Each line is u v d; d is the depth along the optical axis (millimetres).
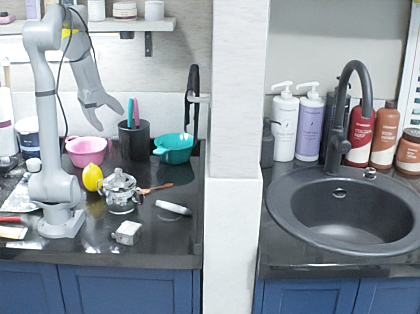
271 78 1464
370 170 1350
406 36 1398
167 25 1289
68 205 1040
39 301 1115
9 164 1357
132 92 1489
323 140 1456
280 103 1389
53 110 985
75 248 1021
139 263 1024
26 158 1423
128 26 1290
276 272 995
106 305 1114
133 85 1487
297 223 1132
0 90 1384
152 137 1553
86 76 1196
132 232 1036
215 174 950
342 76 1245
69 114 1519
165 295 1097
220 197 962
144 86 1488
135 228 1051
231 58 849
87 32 1190
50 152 1005
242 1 804
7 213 1142
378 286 1040
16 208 1161
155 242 1054
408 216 1211
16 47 1430
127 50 1438
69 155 1475
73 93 1488
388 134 1378
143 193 1145
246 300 1081
